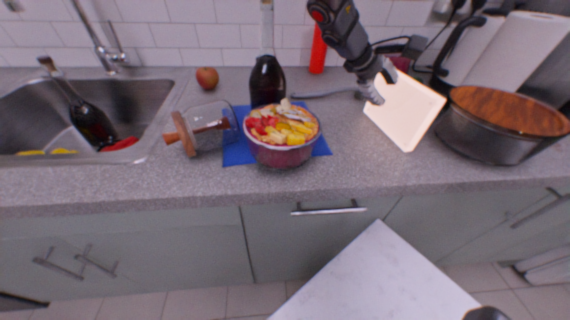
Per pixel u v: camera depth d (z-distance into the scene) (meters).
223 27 0.694
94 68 0.727
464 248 0.834
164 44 0.715
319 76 0.745
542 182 0.431
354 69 0.394
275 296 1.028
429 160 0.443
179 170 0.401
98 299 0.997
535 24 0.418
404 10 0.705
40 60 0.515
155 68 0.744
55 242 0.510
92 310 0.966
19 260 0.563
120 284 0.779
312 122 0.393
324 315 0.326
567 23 0.401
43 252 0.542
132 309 0.973
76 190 0.360
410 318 0.327
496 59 0.481
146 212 0.451
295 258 0.744
